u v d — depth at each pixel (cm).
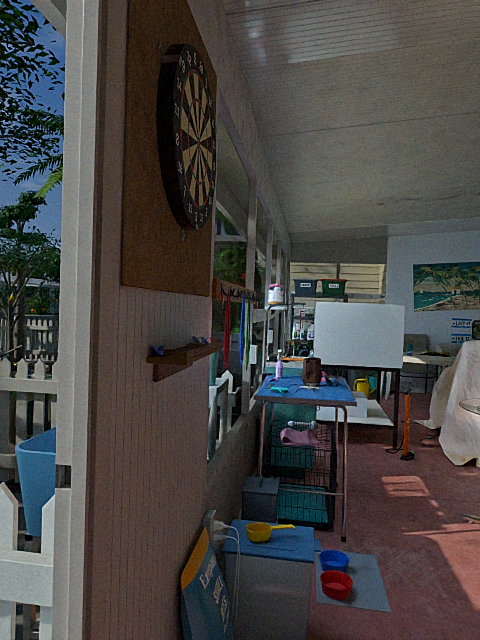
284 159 336.9
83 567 73.2
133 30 84.0
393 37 191.1
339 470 364.0
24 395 301.9
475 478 357.1
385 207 520.4
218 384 207.2
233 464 245.0
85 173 71.6
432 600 202.7
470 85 237.7
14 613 96.2
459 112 270.8
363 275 834.1
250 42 189.1
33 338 940.2
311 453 340.6
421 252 732.7
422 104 257.2
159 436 112.3
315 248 758.1
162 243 105.0
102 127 73.8
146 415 102.5
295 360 364.3
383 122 279.5
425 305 731.3
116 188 79.0
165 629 124.1
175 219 114.0
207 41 143.9
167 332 115.3
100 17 71.2
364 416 450.4
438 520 281.8
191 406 142.5
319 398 251.2
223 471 215.2
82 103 71.4
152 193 97.2
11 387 298.9
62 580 75.0
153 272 99.8
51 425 299.4
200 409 154.8
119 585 91.0
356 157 341.2
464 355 423.4
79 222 71.9
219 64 162.5
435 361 570.5
